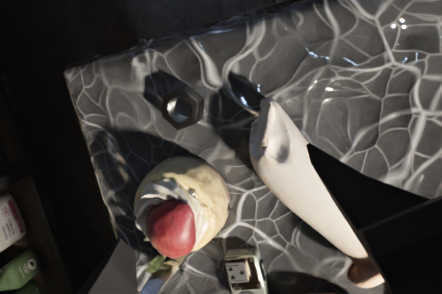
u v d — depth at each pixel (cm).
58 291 159.7
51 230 151.6
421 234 6.4
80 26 137.1
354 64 29.6
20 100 153.3
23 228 152.9
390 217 8.1
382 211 9.2
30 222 153.4
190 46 32.8
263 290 35.7
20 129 144.7
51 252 154.8
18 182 149.4
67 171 156.4
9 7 143.0
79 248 166.0
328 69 30.2
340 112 30.9
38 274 160.2
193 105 32.3
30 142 148.2
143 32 131.1
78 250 166.5
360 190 10.3
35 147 157.6
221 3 121.3
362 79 29.7
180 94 32.4
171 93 32.6
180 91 32.3
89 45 138.1
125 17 131.5
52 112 150.6
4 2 143.0
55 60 143.8
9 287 142.6
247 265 35.3
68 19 137.6
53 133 153.2
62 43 141.0
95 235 161.6
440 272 6.4
